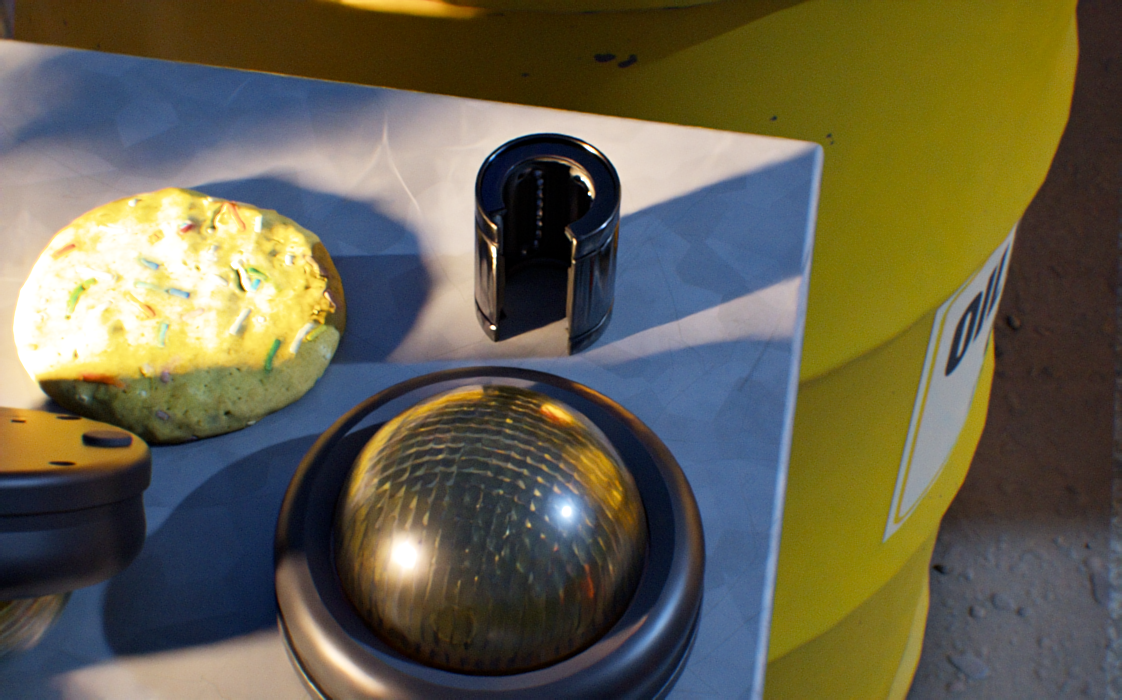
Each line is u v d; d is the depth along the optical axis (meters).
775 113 0.773
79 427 0.556
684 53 0.741
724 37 0.739
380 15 0.734
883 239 0.856
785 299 0.619
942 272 0.896
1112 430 1.356
